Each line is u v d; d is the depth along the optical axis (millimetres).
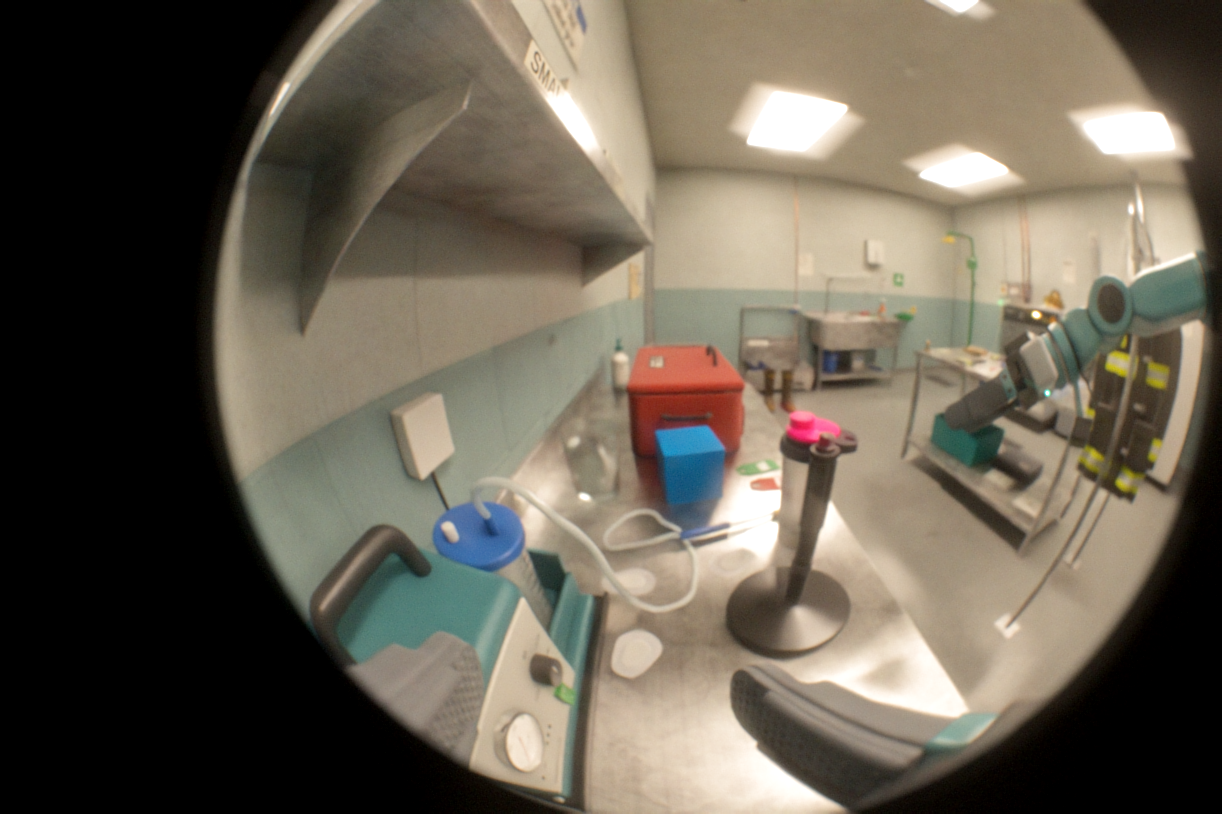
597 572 409
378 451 205
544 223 591
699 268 4321
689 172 4119
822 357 4017
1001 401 231
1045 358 197
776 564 445
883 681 184
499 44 89
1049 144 1440
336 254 109
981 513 1419
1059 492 1043
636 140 2140
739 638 293
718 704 191
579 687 178
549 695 119
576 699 158
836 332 3970
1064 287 2370
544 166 282
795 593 321
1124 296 120
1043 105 1016
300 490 70
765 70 1796
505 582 160
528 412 651
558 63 597
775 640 277
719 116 2597
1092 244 1744
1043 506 869
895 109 2020
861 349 4365
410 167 186
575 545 464
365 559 75
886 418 3171
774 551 477
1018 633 451
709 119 2662
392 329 253
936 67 1278
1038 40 481
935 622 785
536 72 134
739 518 574
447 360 371
